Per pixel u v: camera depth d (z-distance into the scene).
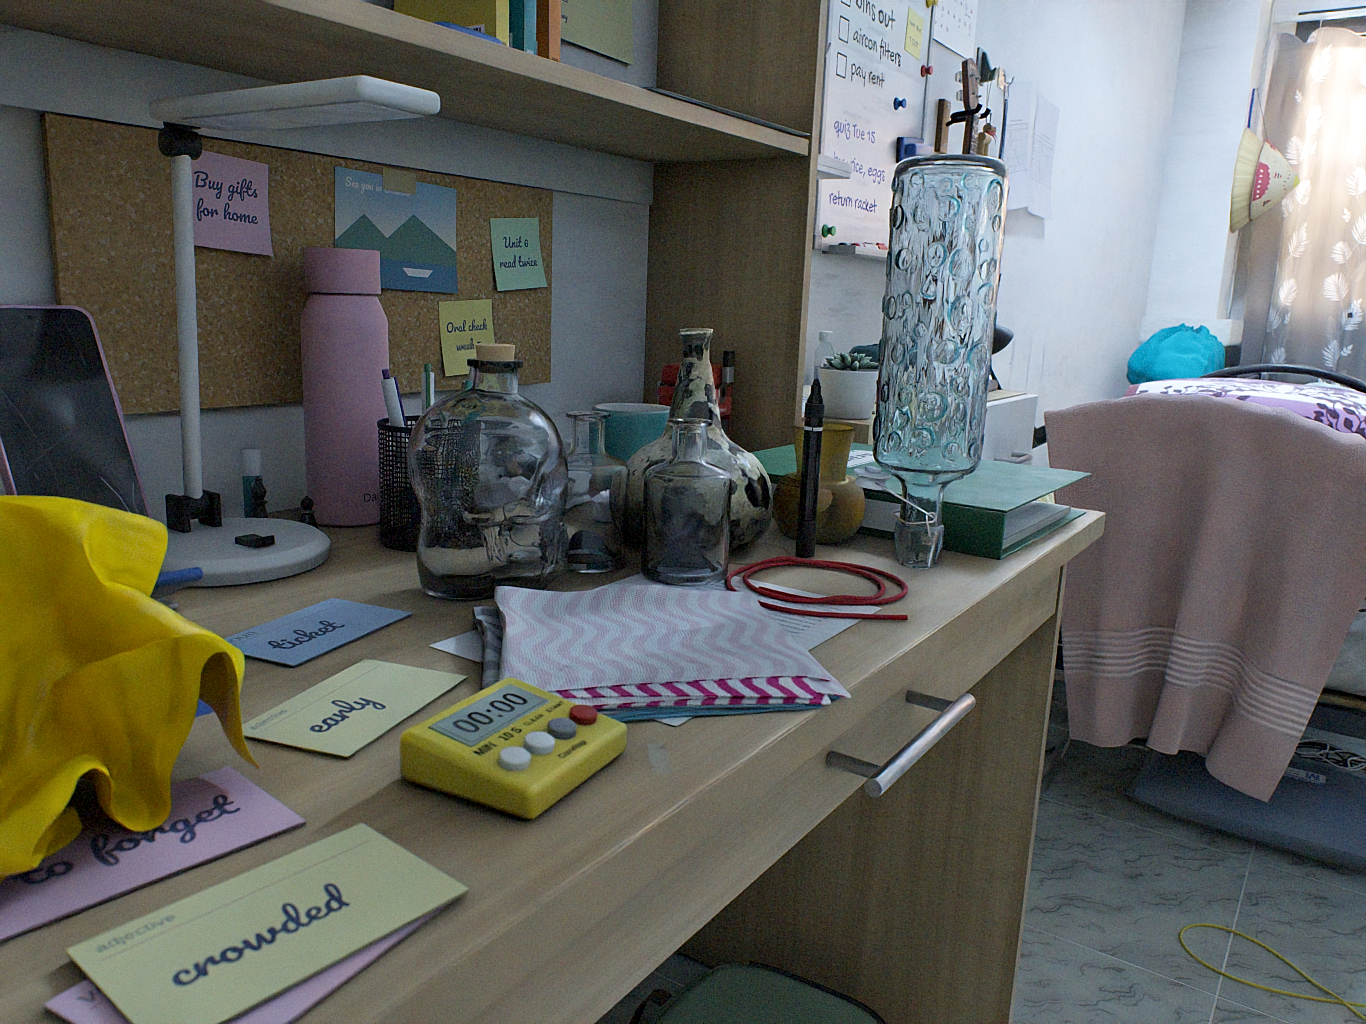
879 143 1.861
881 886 1.267
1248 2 3.844
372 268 0.853
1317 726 1.668
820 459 0.821
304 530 0.783
